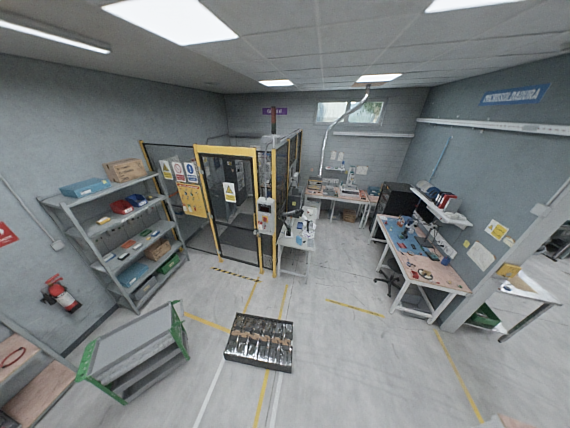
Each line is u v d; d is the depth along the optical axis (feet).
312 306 8.951
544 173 5.036
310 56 5.252
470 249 7.036
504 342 7.554
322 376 6.573
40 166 5.818
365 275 10.662
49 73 5.761
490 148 6.739
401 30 3.582
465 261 7.195
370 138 13.614
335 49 4.664
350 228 15.000
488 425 4.045
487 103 7.092
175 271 10.917
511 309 8.824
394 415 5.727
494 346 7.424
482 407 5.885
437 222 9.084
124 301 8.677
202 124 13.290
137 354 5.173
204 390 6.239
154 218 10.127
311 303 9.092
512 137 6.007
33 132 5.591
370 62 5.864
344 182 15.850
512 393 6.180
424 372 6.678
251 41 4.143
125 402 5.694
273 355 6.754
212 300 9.232
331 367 6.806
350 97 12.801
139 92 8.576
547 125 4.853
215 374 6.616
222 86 11.129
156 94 9.438
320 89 12.573
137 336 5.558
